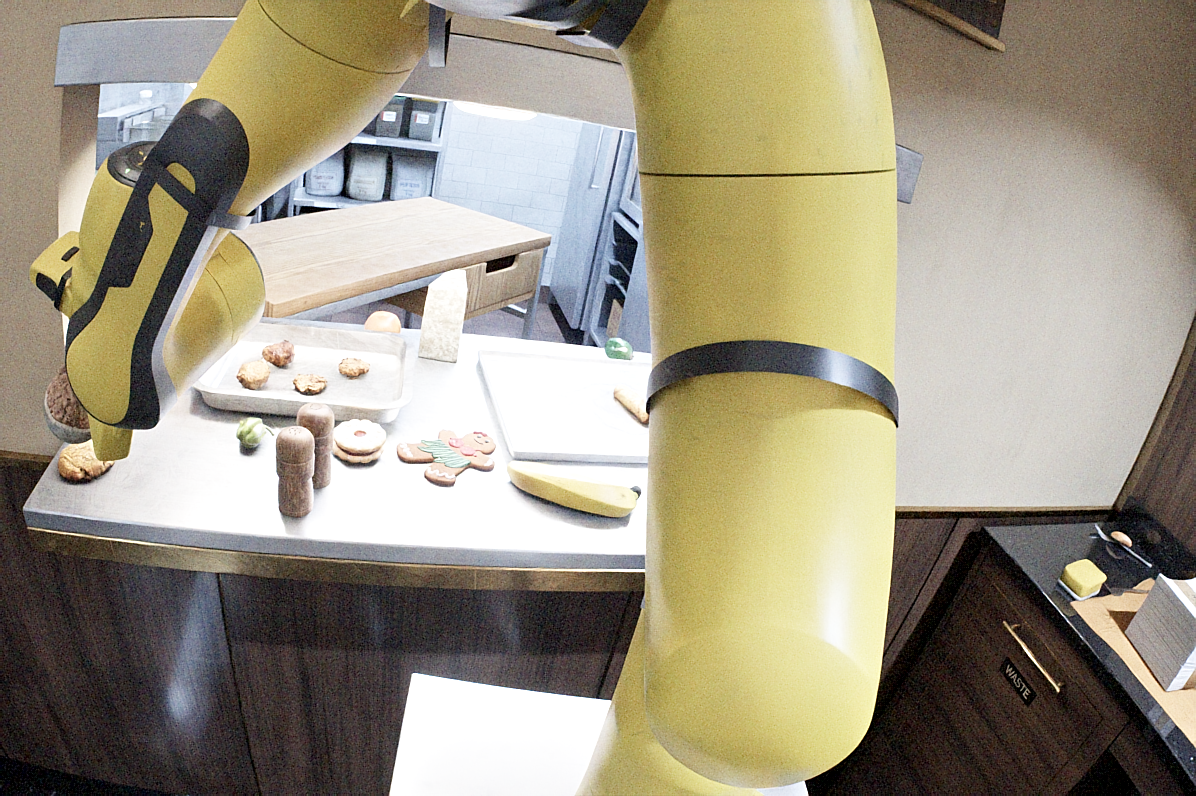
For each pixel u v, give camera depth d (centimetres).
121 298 36.8
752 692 24.3
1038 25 81.8
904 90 84.1
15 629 92.1
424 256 169.0
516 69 70.7
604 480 98.1
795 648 24.4
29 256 68.9
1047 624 107.9
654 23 23.8
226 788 120.6
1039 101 88.3
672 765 37.1
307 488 76.3
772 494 26.5
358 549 76.5
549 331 419.6
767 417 26.5
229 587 97.3
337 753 120.2
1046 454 126.4
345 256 158.4
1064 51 84.5
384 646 109.0
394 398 105.3
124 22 56.9
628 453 105.2
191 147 31.9
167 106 285.7
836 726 24.4
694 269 26.5
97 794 115.9
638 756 38.1
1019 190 95.3
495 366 122.2
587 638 117.4
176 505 73.0
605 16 22.6
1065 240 101.9
